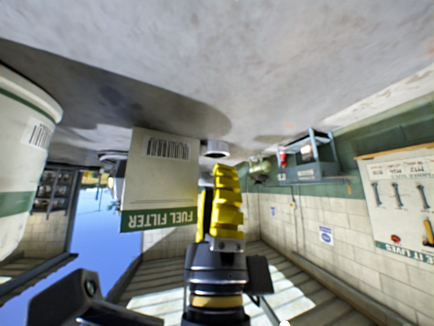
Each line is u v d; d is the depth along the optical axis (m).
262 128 0.147
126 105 0.101
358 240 1.372
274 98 0.094
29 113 0.068
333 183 1.652
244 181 3.839
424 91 0.894
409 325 0.893
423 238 0.903
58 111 0.089
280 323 1.204
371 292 1.195
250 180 3.892
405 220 1.014
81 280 0.057
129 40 0.053
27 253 2.412
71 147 0.208
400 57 0.055
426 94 0.920
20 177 0.066
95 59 0.060
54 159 0.305
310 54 0.059
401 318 0.947
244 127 0.145
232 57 0.063
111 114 0.113
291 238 2.436
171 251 2.981
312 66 0.065
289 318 1.336
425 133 0.931
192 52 0.060
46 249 2.519
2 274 1.862
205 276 0.065
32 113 0.070
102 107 0.102
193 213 0.157
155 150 0.146
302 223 2.209
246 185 3.828
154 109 0.109
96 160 0.322
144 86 0.082
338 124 1.542
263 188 3.594
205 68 0.070
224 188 0.103
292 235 2.415
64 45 0.052
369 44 0.051
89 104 0.097
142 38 0.053
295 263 2.271
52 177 2.678
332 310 1.345
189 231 3.184
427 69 0.709
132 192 0.125
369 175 1.305
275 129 0.148
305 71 0.069
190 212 0.155
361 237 1.347
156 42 0.055
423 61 0.056
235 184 0.105
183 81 0.079
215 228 0.079
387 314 1.030
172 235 3.071
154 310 1.569
